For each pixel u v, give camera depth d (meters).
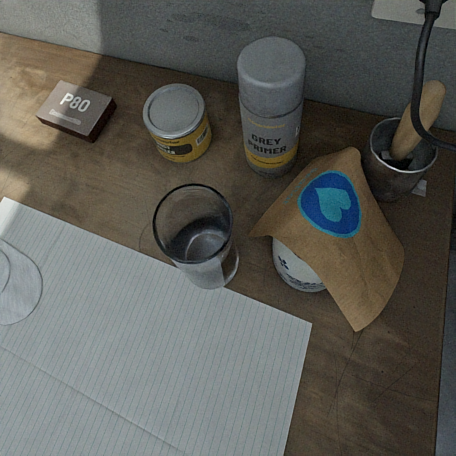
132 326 0.457
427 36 0.283
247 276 0.465
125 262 0.497
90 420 0.416
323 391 0.397
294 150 0.485
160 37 0.594
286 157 0.481
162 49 0.618
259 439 0.385
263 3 0.463
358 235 0.404
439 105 0.348
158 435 0.400
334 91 0.544
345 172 0.433
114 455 0.398
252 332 0.434
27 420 0.426
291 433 0.384
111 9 0.583
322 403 0.392
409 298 0.426
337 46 0.474
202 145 0.539
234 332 0.437
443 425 0.603
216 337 0.437
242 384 0.411
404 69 0.464
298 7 0.448
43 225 0.542
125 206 0.538
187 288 0.469
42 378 0.445
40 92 0.673
